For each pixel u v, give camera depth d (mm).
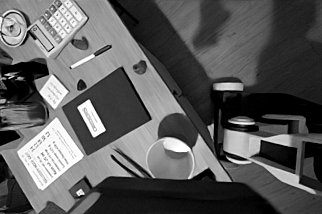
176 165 412
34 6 511
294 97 1026
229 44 1241
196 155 434
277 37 1169
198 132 430
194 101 1327
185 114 433
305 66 1145
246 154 658
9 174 1029
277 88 1192
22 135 555
